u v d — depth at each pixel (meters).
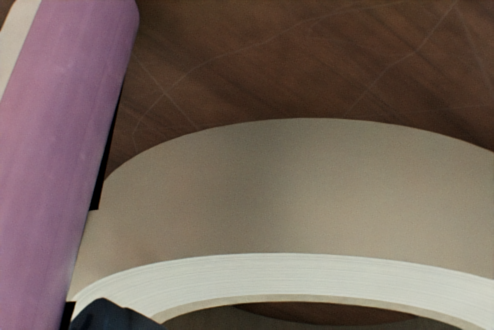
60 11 0.087
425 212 0.106
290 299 0.117
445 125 0.113
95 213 0.136
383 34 0.098
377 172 0.109
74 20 0.087
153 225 0.116
